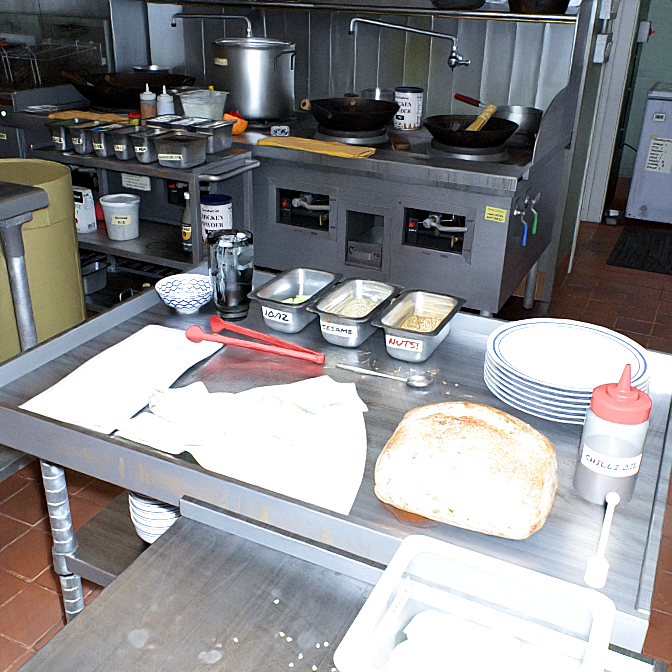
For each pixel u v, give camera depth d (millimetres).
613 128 4698
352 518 803
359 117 2963
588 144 3770
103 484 2283
